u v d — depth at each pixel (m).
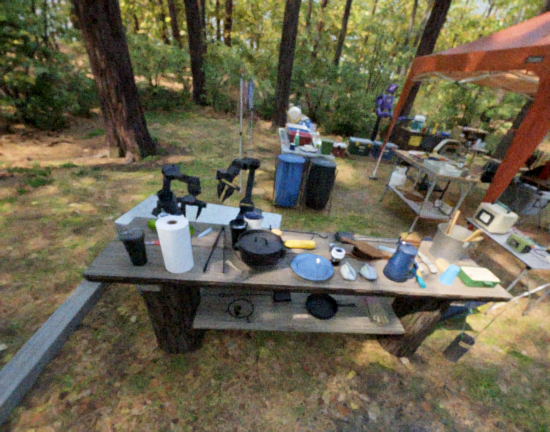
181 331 1.518
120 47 3.681
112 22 3.478
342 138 9.004
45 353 1.460
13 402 1.283
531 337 2.226
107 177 3.691
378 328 1.630
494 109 13.370
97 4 3.293
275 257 1.172
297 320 1.591
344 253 1.313
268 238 1.252
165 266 1.159
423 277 1.376
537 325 2.366
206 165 4.730
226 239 1.409
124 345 1.644
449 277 1.326
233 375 1.585
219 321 1.501
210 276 1.147
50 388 1.384
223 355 1.680
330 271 1.270
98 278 1.066
